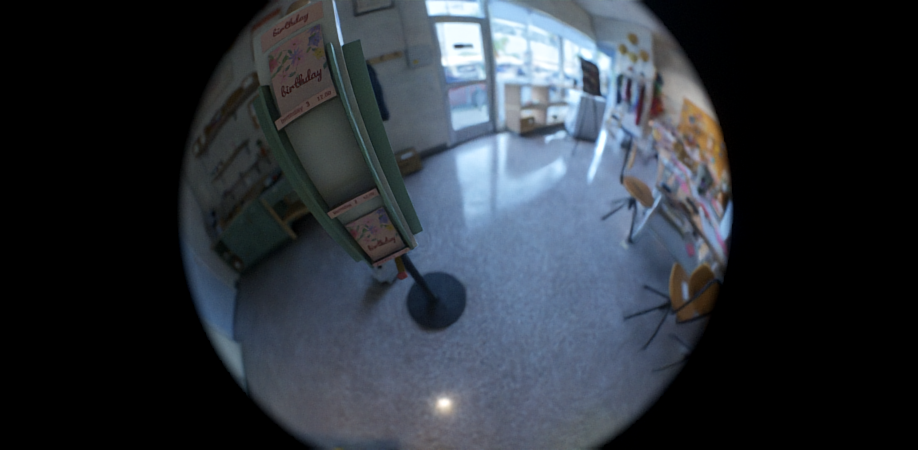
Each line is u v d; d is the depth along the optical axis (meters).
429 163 2.407
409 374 0.712
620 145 2.370
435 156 2.538
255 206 1.120
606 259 1.020
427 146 2.523
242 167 1.025
